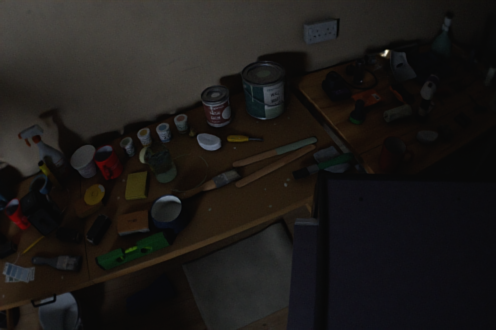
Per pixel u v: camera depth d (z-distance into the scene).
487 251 0.424
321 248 0.489
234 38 1.084
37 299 0.770
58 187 1.010
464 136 0.989
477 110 1.065
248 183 0.954
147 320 1.409
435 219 0.491
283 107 1.126
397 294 0.420
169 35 0.979
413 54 1.366
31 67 0.822
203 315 1.410
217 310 1.418
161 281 1.545
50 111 0.974
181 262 1.614
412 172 0.920
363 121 1.089
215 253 1.621
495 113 1.053
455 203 0.503
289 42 1.183
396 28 1.315
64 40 0.821
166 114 1.216
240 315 1.392
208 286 1.505
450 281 0.410
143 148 1.031
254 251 1.608
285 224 1.697
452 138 0.969
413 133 1.027
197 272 1.560
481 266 0.410
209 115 1.095
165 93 1.144
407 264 0.449
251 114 1.143
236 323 1.368
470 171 1.736
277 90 1.042
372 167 0.954
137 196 0.959
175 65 1.075
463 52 1.391
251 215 0.885
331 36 1.189
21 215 0.888
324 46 1.259
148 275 1.577
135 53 0.975
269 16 1.064
